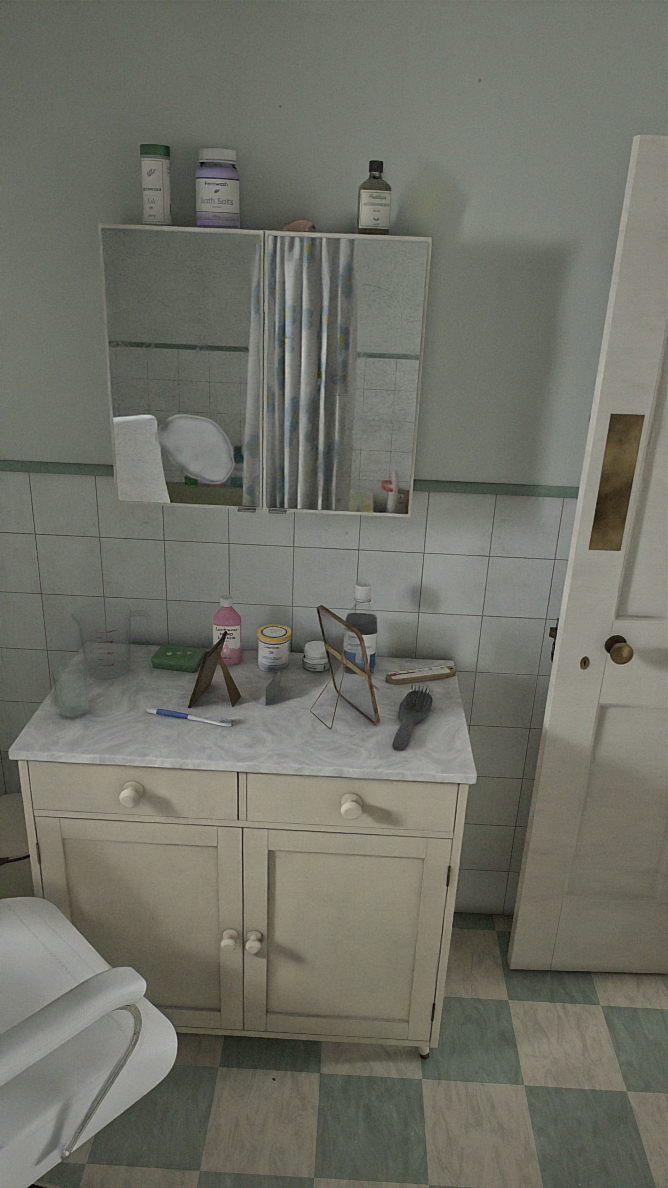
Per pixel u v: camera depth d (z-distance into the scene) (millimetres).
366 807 1647
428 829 1662
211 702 1807
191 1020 1885
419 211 1682
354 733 1715
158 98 1622
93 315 1780
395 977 1825
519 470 1875
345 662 1737
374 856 1703
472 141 1632
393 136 1633
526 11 1548
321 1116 1794
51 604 2040
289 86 1607
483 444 1856
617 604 1780
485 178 1655
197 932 1796
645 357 1584
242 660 1992
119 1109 1350
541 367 1789
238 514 1937
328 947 1799
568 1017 2050
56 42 1593
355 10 1557
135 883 1751
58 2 1568
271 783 1633
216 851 1712
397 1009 1861
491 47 1571
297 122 1630
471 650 2048
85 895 1768
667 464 1675
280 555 1971
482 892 2330
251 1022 1880
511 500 1902
